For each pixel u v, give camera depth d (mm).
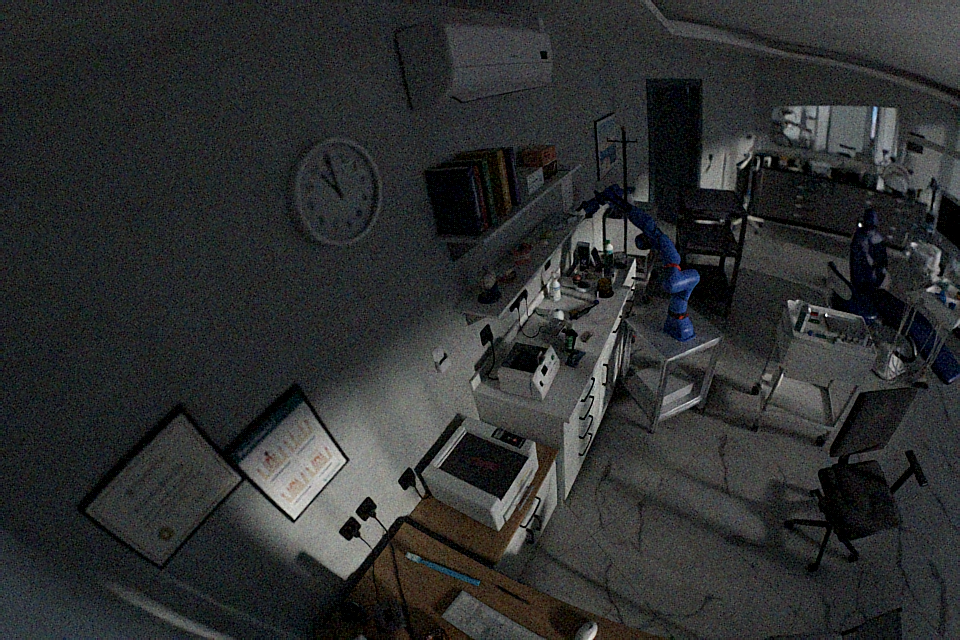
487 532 1445
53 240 393
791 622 1180
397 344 1315
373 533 1371
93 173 432
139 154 504
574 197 2569
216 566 781
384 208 1131
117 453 556
